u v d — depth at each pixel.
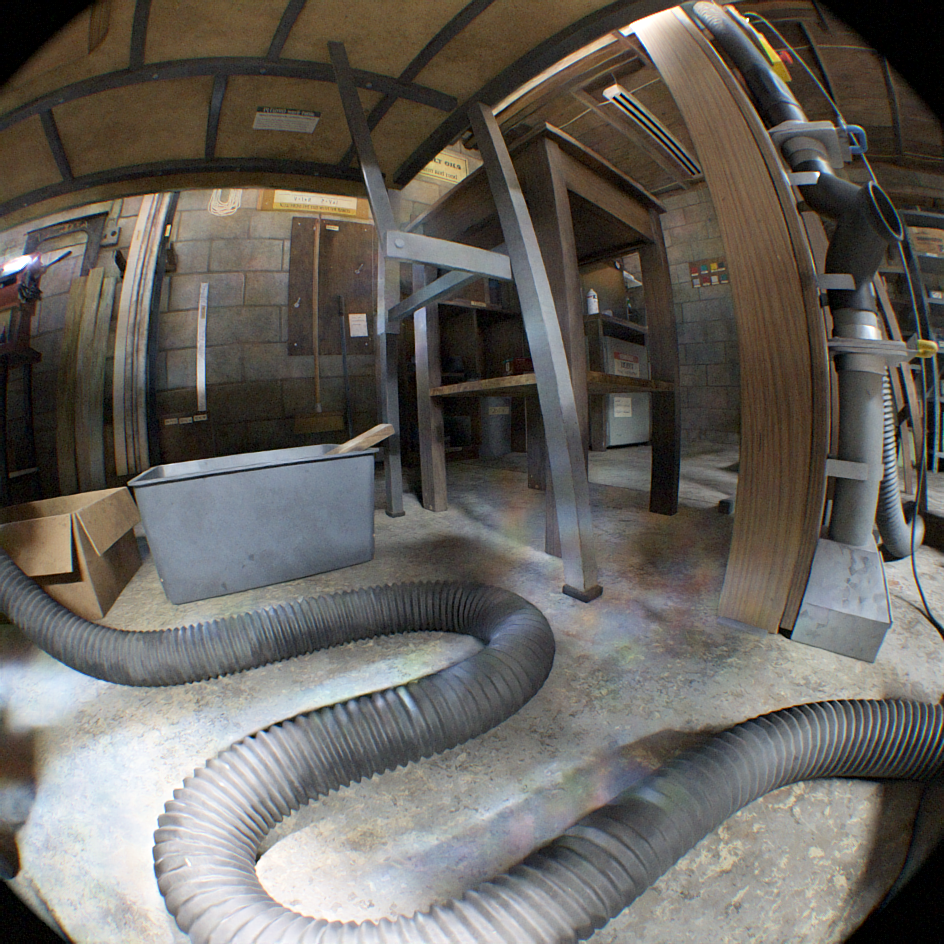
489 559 0.649
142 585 0.509
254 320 1.644
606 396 2.169
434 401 0.934
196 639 0.295
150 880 0.072
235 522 0.501
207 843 0.098
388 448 0.912
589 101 1.551
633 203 0.649
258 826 0.135
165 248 1.215
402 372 1.779
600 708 0.277
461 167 2.130
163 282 1.324
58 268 0.919
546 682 0.323
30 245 0.723
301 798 0.167
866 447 0.236
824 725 0.125
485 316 2.115
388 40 0.282
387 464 0.930
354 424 2.038
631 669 0.323
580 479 0.475
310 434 1.908
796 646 0.280
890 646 0.197
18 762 0.085
